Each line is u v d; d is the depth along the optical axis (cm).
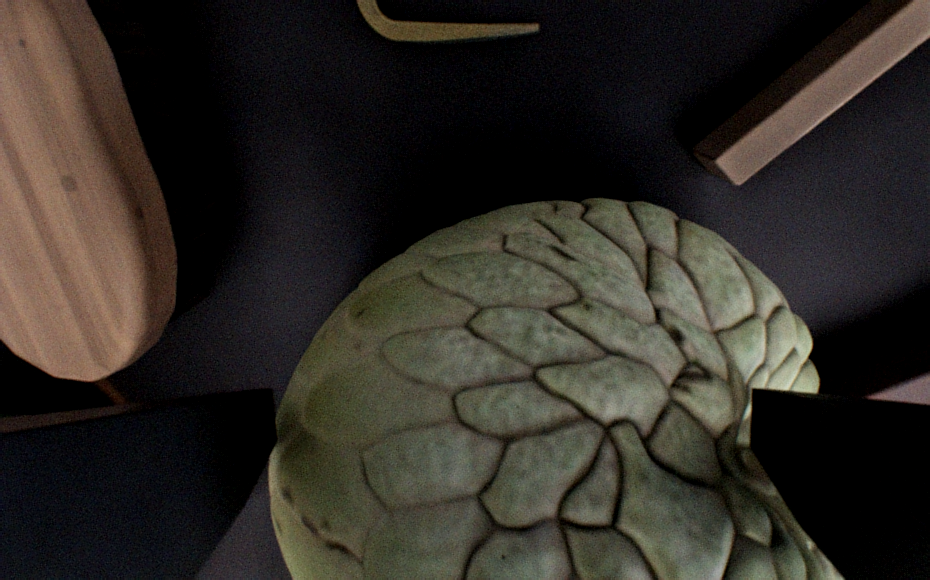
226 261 16.2
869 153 13.3
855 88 11.5
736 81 13.2
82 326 12.6
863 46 11.2
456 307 8.5
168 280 13.4
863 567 6.5
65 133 11.3
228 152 15.2
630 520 6.7
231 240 15.9
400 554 7.2
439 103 14.1
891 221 13.7
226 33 14.2
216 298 16.6
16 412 18.4
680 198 14.1
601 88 13.6
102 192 11.7
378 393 8.2
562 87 13.7
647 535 6.6
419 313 8.7
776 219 14.0
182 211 14.1
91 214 11.7
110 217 11.8
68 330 12.7
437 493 7.2
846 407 6.6
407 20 13.6
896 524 6.0
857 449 6.5
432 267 9.4
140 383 17.8
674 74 13.3
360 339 9.2
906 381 13.2
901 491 6.0
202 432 7.8
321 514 8.2
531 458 7.0
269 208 15.5
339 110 14.5
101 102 11.8
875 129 13.1
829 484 7.0
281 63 14.3
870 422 6.3
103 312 12.4
